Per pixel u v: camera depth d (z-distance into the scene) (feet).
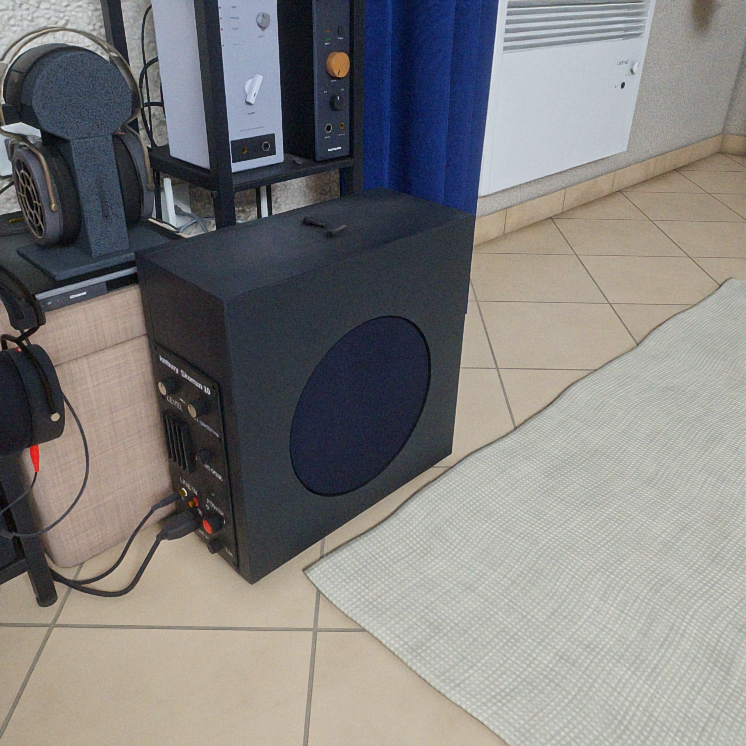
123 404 2.786
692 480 3.473
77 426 2.674
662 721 2.361
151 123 3.504
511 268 5.866
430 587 2.851
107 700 2.407
